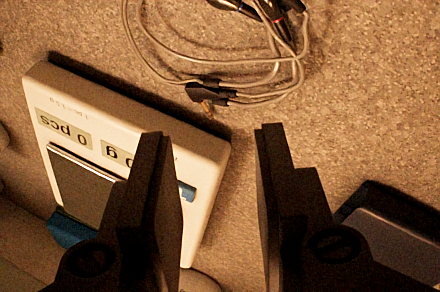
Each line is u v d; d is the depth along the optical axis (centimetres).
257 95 26.2
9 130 47.6
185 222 37.6
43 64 32.4
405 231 28.0
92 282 7.1
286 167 9.3
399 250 29.8
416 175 27.2
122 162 34.0
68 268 7.6
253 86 25.6
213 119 31.4
